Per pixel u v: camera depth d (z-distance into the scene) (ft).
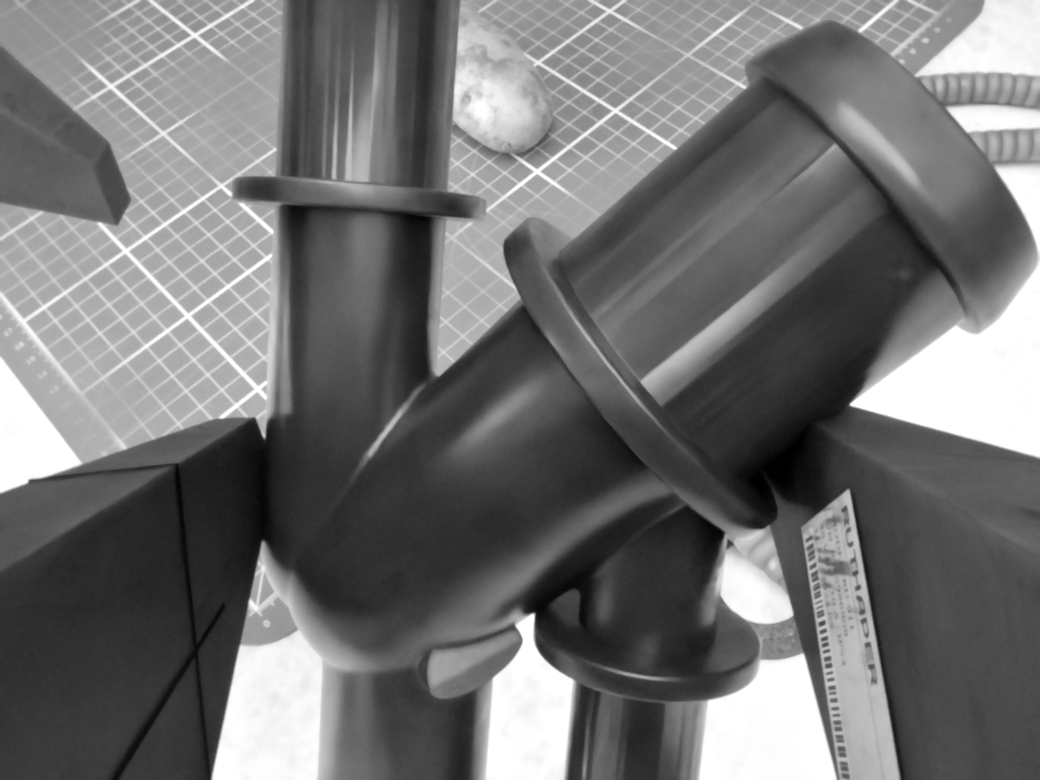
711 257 0.269
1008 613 0.174
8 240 1.279
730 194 0.270
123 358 1.154
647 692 0.300
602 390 0.263
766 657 0.897
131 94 1.426
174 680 0.261
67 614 0.204
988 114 1.277
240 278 1.210
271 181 0.307
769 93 0.278
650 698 0.300
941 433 0.269
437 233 0.341
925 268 0.260
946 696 0.202
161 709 0.251
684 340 0.272
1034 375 1.053
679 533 0.309
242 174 1.313
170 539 0.264
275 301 0.336
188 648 0.274
